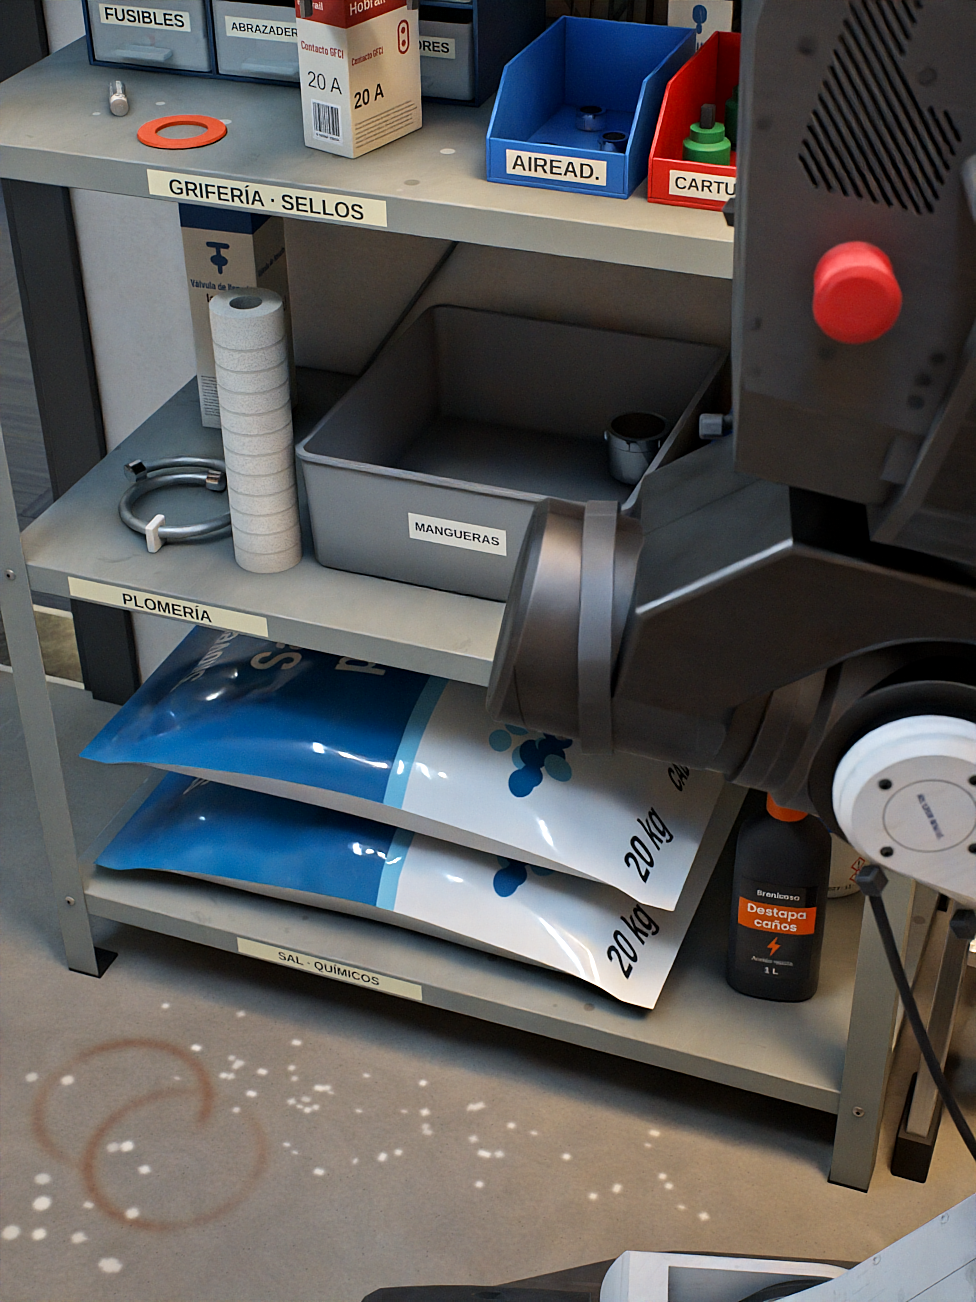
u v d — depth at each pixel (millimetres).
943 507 790
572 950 1850
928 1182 1834
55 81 1655
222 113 1584
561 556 909
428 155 1499
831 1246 1775
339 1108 1919
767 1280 1354
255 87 1635
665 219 1389
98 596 1767
